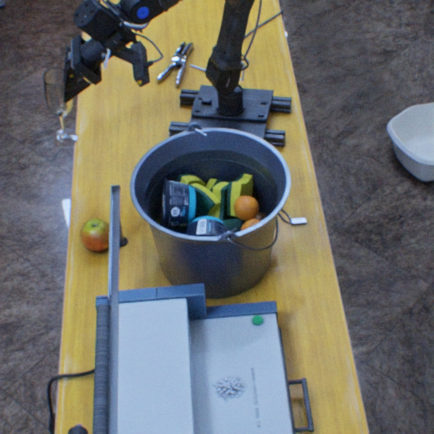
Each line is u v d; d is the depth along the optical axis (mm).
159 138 2115
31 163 3408
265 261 1761
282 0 4127
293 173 2010
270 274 1805
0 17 4136
